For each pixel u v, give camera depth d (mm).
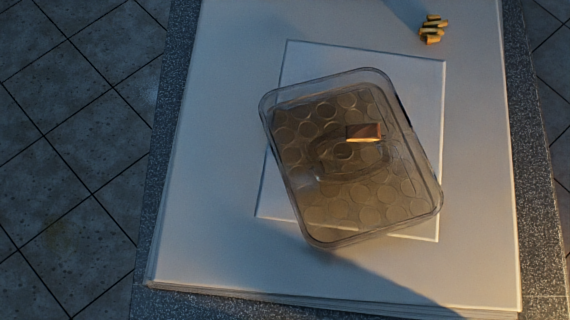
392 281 1323
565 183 2447
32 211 2341
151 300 1311
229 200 1393
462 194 1413
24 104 2541
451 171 1437
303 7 1628
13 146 2457
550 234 1395
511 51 1610
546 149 1489
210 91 1512
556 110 2592
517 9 1672
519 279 1331
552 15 2816
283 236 1361
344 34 1594
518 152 1483
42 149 2454
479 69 1561
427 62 1564
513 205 1404
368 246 1356
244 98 1506
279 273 1325
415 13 1631
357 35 1594
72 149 2457
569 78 2665
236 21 1604
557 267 1361
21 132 2485
